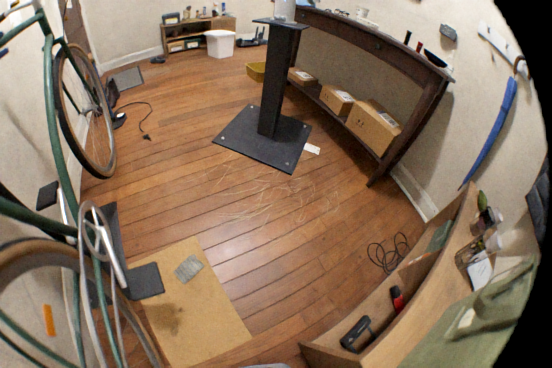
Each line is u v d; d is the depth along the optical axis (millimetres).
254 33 2662
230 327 628
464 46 282
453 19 248
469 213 382
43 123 717
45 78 353
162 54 2348
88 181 1027
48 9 578
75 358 371
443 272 287
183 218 908
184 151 1164
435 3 286
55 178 779
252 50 2377
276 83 921
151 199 965
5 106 392
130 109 1469
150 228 872
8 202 181
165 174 1060
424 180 846
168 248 816
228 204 957
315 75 1462
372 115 843
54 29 743
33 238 226
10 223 377
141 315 637
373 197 979
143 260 776
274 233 869
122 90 1698
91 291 661
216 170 1079
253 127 1279
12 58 377
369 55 910
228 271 768
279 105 1051
